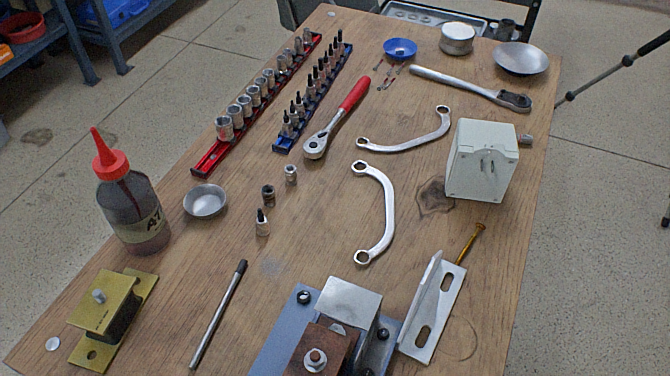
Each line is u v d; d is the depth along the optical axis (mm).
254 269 567
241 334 512
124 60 2365
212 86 2214
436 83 809
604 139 1972
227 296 533
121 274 510
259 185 656
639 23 2618
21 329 1413
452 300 533
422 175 668
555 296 1488
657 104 2131
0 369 1329
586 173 1842
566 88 2205
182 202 636
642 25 2603
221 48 2428
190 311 530
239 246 589
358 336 483
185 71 2296
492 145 565
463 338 509
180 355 497
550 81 815
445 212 622
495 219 616
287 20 1579
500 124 602
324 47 884
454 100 779
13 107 2125
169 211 626
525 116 752
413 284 553
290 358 427
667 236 1639
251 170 675
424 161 686
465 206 630
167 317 525
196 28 2563
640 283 1515
